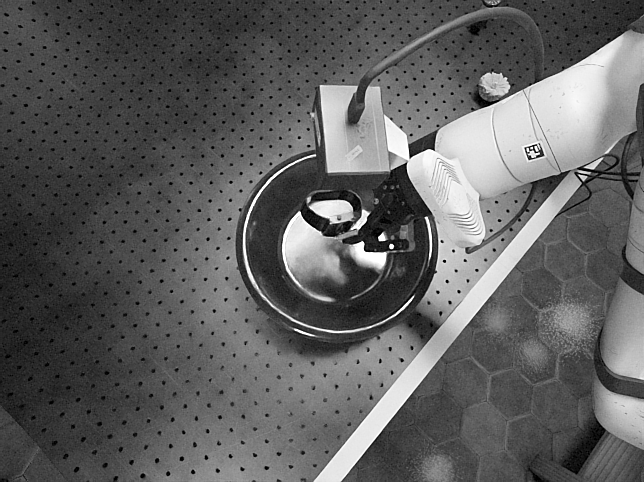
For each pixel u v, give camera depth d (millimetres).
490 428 1297
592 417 1318
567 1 785
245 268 513
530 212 658
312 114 270
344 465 546
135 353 578
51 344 579
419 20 768
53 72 712
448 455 1271
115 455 540
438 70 735
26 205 639
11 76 704
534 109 255
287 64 731
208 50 735
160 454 541
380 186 396
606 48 253
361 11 771
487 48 753
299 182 582
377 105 256
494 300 1421
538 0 786
